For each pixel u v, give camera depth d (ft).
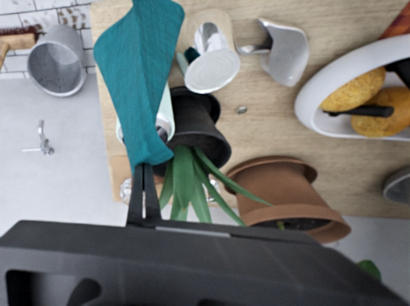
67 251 0.220
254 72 1.262
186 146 1.269
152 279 0.201
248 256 0.205
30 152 3.370
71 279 0.276
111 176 2.213
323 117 1.371
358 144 1.557
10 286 0.252
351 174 1.776
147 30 0.681
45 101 4.131
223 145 1.241
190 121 1.190
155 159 0.492
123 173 2.122
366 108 1.163
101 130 3.423
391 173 1.719
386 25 1.053
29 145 3.469
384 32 1.071
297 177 1.633
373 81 1.074
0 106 4.247
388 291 0.167
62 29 3.702
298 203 1.484
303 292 0.173
